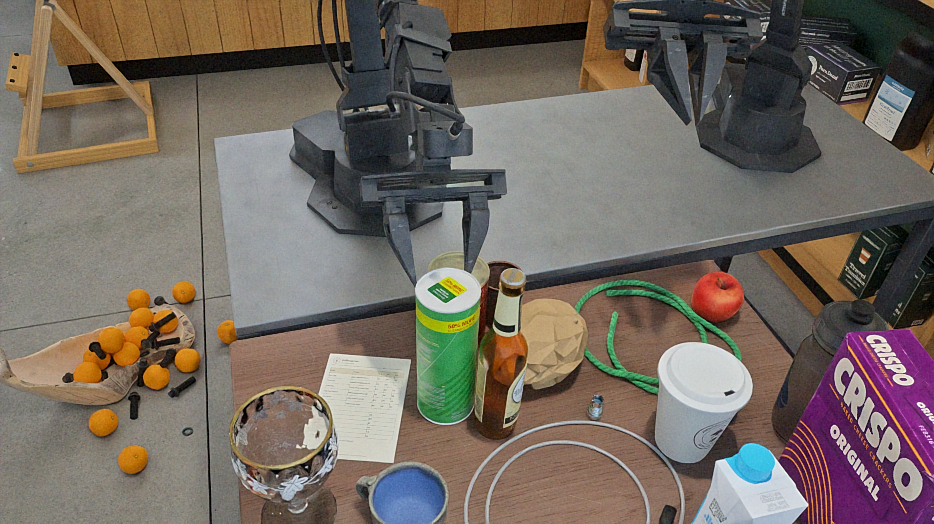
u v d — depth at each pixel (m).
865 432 0.659
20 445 1.677
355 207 1.106
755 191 1.211
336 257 1.049
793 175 1.251
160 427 1.728
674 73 0.705
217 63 3.036
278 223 1.103
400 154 1.105
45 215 2.308
